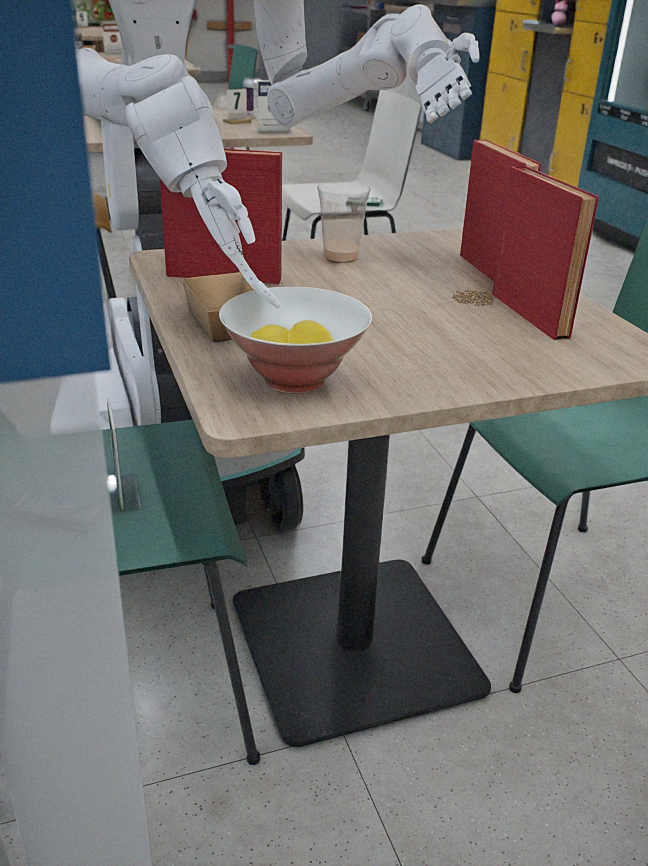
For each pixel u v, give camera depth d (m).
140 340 1.990
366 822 1.323
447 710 1.527
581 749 1.462
